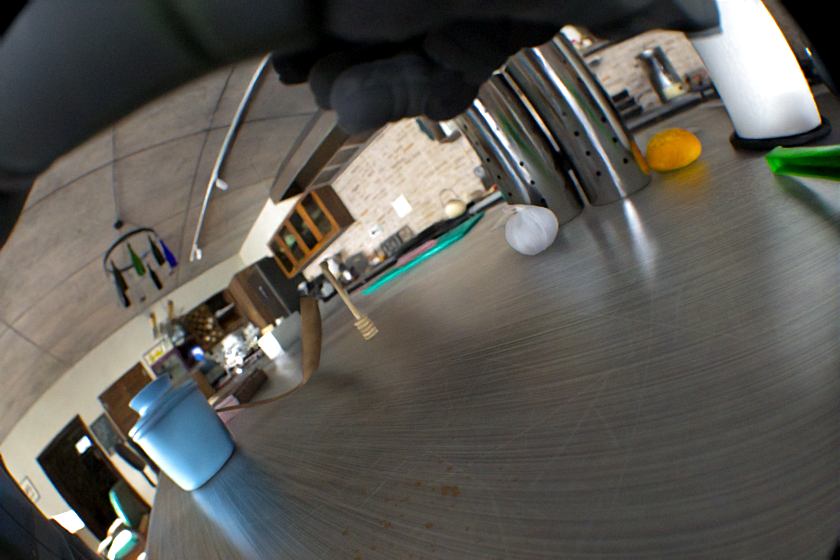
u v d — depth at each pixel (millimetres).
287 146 3146
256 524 135
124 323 3620
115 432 3085
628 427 68
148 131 1337
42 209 875
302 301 351
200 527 163
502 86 241
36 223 883
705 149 178
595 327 118
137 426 212
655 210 164
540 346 135
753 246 67
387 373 231
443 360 191
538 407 103
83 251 1634
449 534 76
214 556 120
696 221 115
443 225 2769
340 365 345
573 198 271
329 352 460
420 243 2898
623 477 57
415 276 605
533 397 109
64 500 1900
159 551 152
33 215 814
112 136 1074
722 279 75
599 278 149
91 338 2868
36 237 953
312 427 224
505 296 218
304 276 4772
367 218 3571
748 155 105
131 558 1523
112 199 1553
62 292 1659
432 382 174
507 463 89
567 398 96
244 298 4698
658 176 213
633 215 184
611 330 108
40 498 1506
